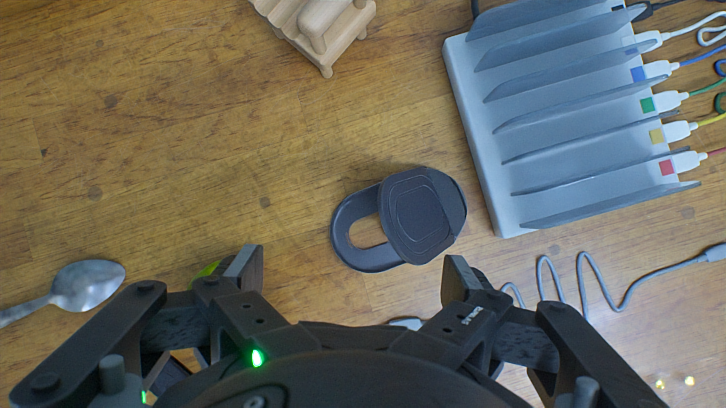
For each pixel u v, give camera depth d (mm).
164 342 139
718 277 396
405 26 410
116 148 415
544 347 140
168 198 413
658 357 396
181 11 416
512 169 374
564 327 130
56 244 415
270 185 410
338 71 411
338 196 408
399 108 408
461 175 405
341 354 65
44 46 419
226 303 122
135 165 414
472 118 376
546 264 401
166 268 411
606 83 374
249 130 412
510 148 375
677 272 398
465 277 165
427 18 410
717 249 391
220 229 410
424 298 404
